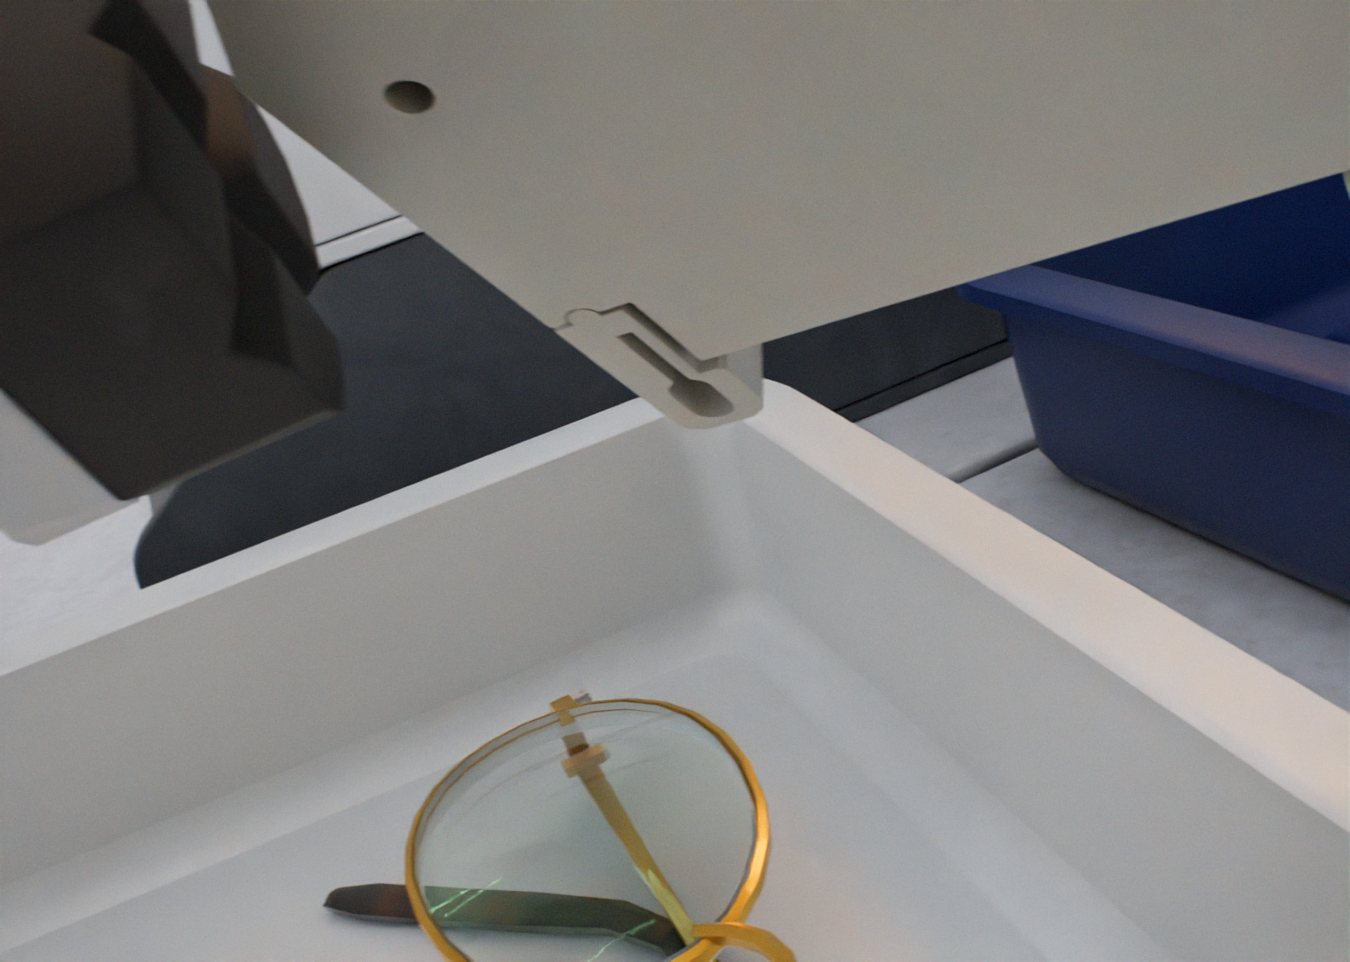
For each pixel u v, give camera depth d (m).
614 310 0.079
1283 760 0.115
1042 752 0.154
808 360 0.298
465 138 0.066
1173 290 0.266
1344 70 0.061
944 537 0.164
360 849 0.205
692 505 0.228
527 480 0.219
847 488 0.184
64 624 0.210
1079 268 0.257
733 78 0.063
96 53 0.053
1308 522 0.197
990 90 0.063
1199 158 0.067
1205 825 0.127
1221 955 0.131
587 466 0.222
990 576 0.154
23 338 0.052
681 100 0.064
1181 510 0.224
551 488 0.221
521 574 0.223
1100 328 0.212
